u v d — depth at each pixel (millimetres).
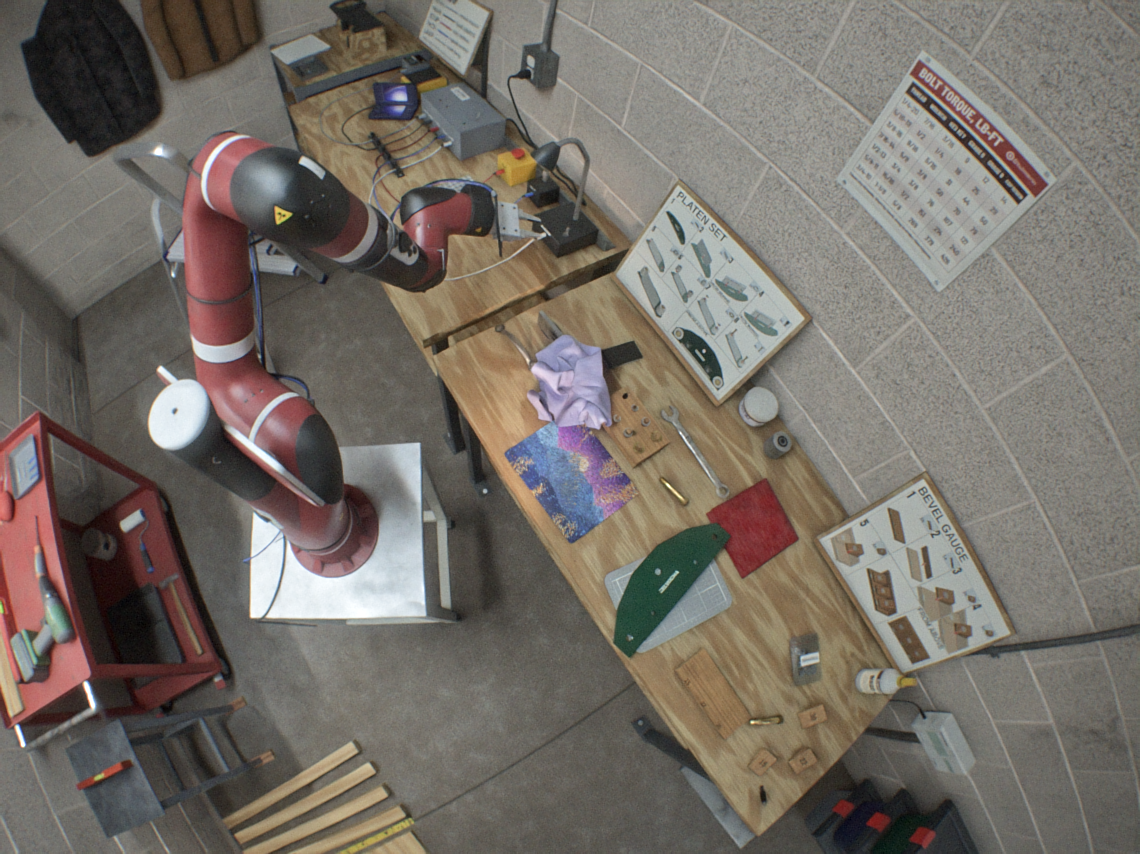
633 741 1632
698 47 779
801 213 827
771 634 963
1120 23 180
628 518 1023
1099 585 523
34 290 1571
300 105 1442
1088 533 531
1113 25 190
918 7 409
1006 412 629
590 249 1288
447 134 1346
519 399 1093
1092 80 264
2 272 1284
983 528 753
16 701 662
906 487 858
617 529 1012
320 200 463
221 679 1403
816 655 935
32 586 805
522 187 1354
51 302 1734
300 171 434
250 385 691
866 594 981
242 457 533
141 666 965
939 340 698
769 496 1061
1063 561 593
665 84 909
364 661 1623
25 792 561
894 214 656
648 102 982
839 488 1100
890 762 1336
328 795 1370
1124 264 348
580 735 1622
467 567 1808
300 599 927
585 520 1009
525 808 1492
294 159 433
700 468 1087
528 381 1113
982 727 884
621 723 1655
